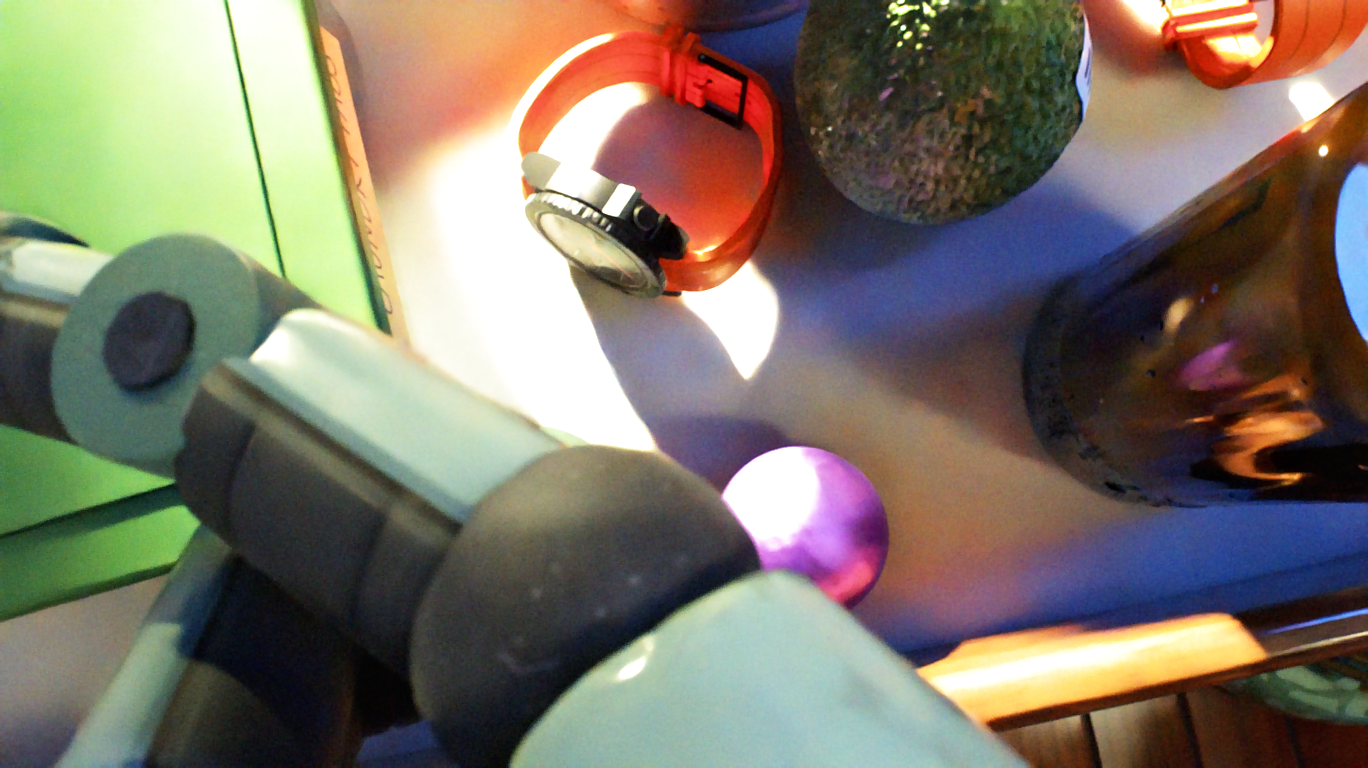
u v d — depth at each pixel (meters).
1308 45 0.223
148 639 0.056
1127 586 0.255
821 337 0.269
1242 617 0.211
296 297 0.060
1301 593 0.216
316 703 0.057
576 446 0.051
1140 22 0.275
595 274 0.270
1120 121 0.271
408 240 0.281
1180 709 1.065
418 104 0.287
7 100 0.215
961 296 0.268
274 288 0.057
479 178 0.282
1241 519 0.255
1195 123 0.270
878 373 0.267
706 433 0.268
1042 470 0.260
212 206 0.208
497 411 0.054
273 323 0.055
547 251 0.278
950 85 0.194
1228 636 0.208
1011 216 0.270
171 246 0.057
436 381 0.054
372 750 0.263
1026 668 0.212
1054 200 0.270
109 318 0.057
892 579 0.259
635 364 0.272
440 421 0.051
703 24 0.278
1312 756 1.047
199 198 0.208
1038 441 0.261
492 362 0.275
